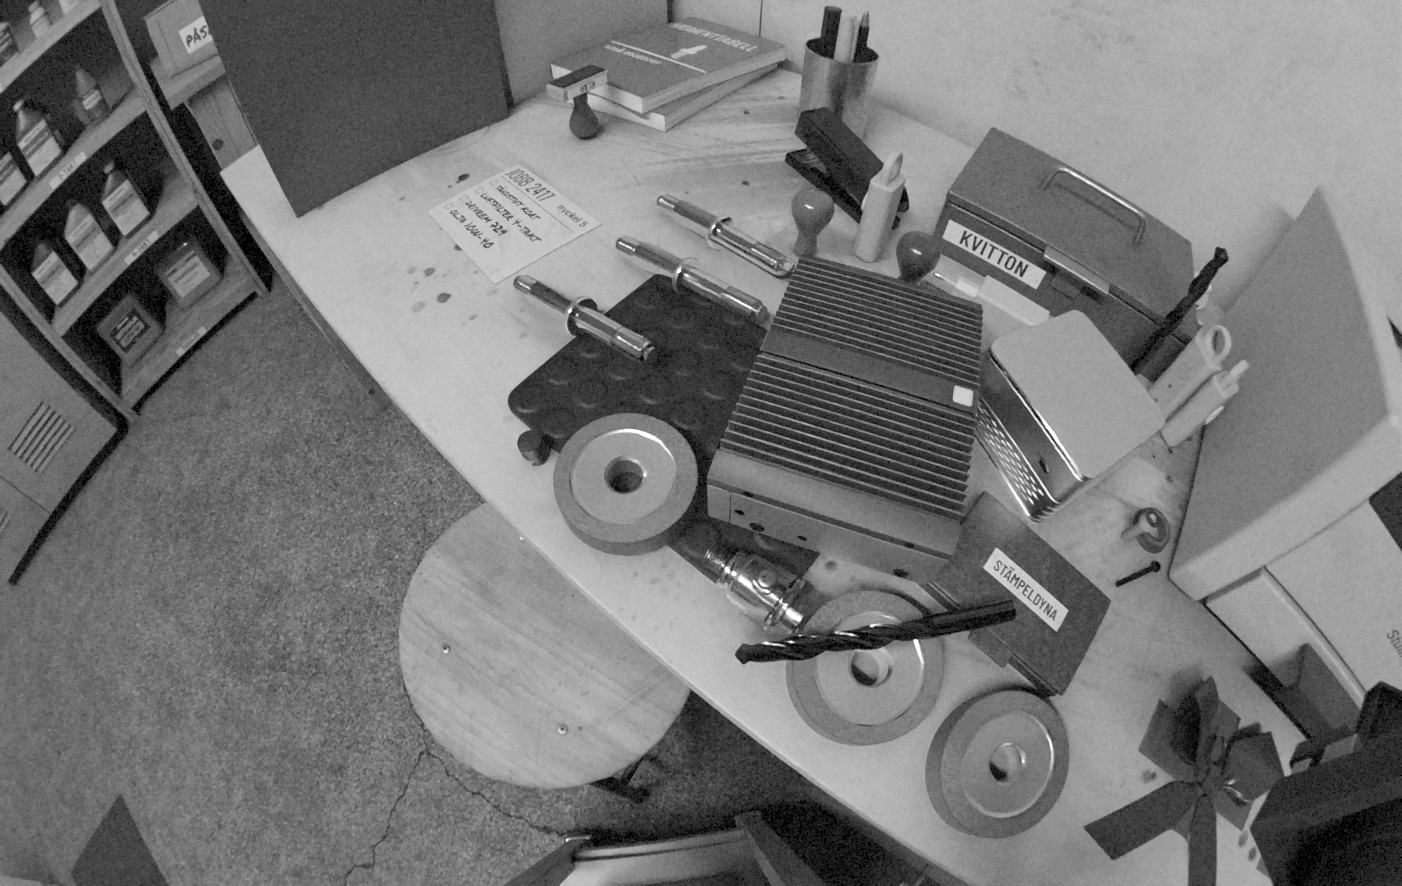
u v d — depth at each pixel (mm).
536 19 532
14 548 862
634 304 401
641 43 598
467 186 500
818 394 294
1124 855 193
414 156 539
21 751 610
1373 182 200
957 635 278
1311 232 237
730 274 423
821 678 254
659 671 519
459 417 356
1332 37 158
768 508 275
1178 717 233
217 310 1378
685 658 277
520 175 503
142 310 1213
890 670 255
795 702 256
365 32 399
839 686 251
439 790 825
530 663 522
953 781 220
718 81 565
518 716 492
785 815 815
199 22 497
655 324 390
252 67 348
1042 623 262
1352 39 138
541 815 813
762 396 295
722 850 620
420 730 883
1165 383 337
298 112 415
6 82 395
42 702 728
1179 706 237
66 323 905
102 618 913
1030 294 405
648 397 358
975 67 488
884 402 287
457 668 515
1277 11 194
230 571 1027
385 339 395
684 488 303
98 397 1120
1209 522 257
